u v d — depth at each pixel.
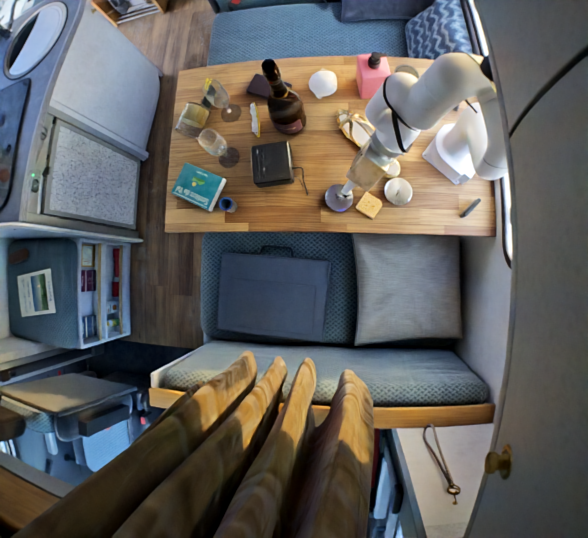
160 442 0.393
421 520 0.470
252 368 0.848
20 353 1.357
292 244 1.264
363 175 0.777
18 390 1.127
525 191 0.230
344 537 0.275
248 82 1.010
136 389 1.542
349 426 0.513
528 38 0.174
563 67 0.143
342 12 1.190
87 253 1.691
